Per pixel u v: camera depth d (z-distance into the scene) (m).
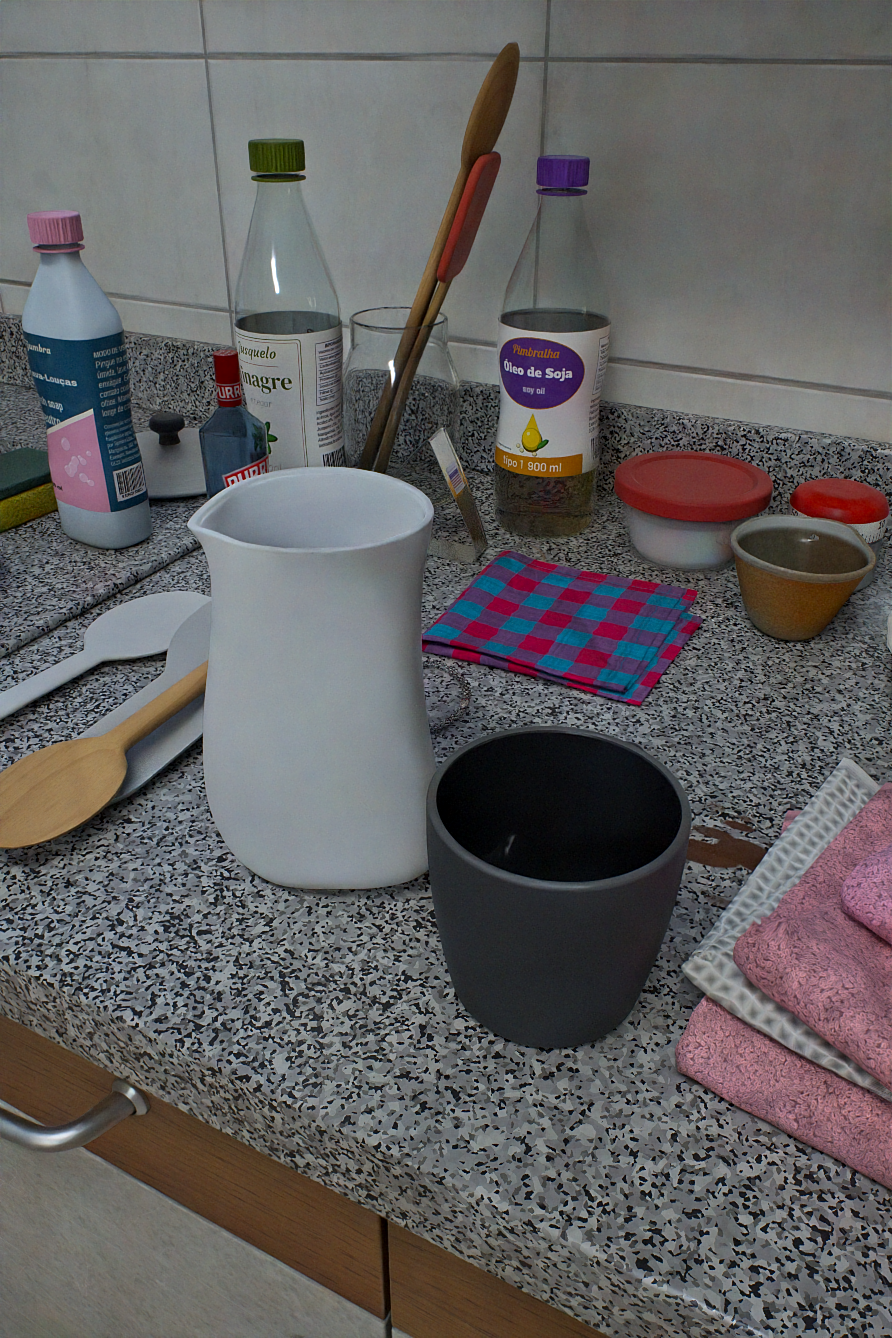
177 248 0.945
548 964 0.336
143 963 0.407
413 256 0.839
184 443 0.870
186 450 0.857
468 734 0.542
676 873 0.339
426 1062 0.367
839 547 0.634
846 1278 0.303
